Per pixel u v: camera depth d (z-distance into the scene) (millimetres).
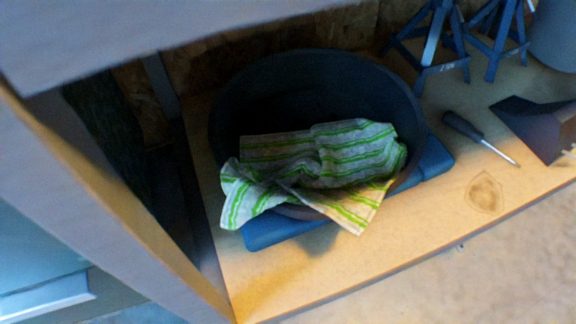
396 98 631
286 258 577
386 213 616
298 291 543
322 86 733
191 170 716
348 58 673
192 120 776
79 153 152
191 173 712
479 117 742
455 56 875
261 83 692
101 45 103
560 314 651
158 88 723
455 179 649
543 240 756
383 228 599
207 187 668
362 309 703
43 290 409
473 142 700
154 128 904
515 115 691
